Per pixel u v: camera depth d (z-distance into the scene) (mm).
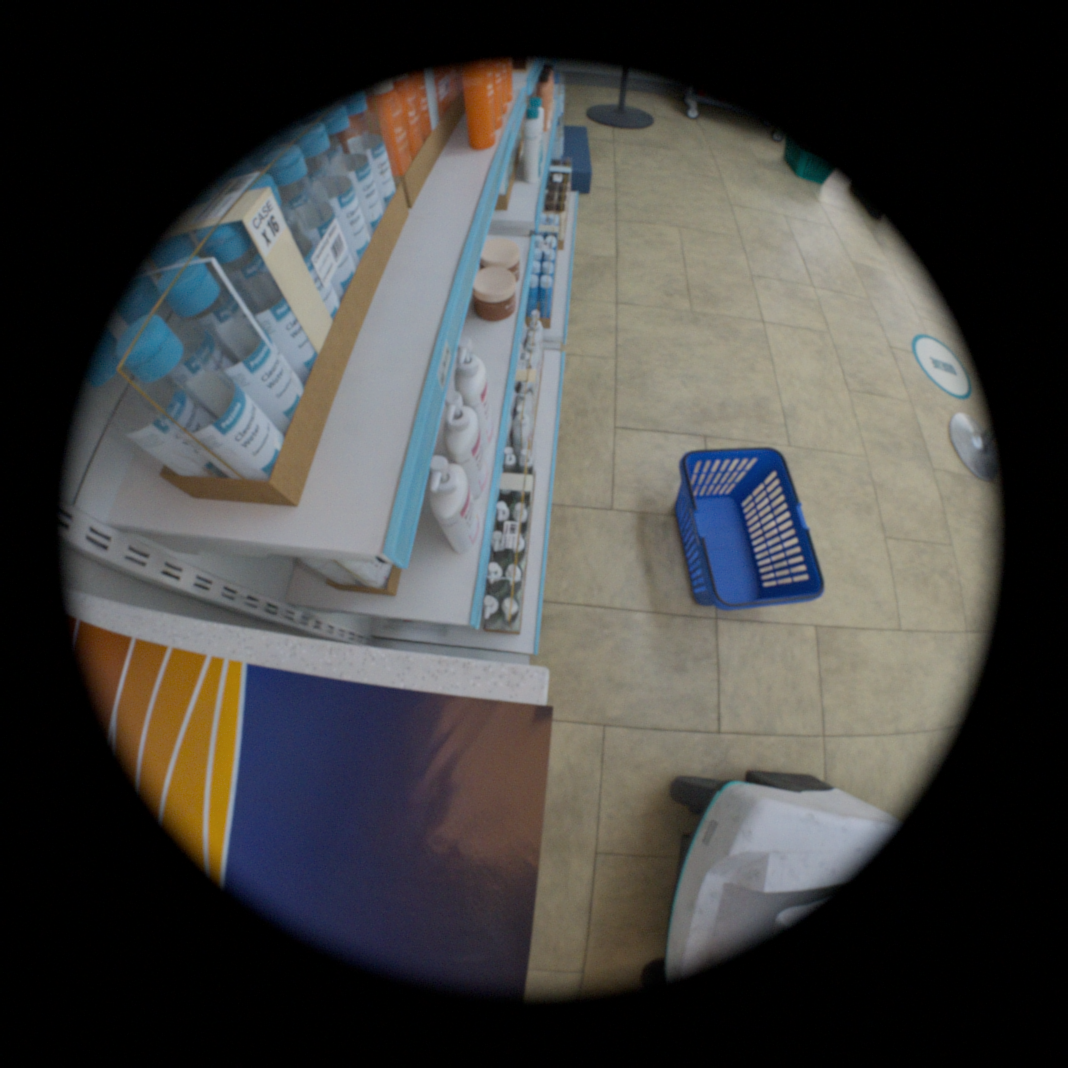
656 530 1239
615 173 2004
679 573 1189
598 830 947
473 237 438
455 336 425
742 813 667
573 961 828
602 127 2250
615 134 2210
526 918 190
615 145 2144
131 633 242
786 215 1907
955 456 1356
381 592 611
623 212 1853
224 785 210
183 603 476
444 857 201
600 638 1121
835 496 1285
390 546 302
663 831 944
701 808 818
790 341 1541
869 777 970
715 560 1202
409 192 457
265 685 232
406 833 205
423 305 404
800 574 1014
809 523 1249
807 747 1009
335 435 346
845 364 1505
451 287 414
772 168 2133
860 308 1641
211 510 320
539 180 1060
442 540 662
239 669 235
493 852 202
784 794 734
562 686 1075
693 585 1153
